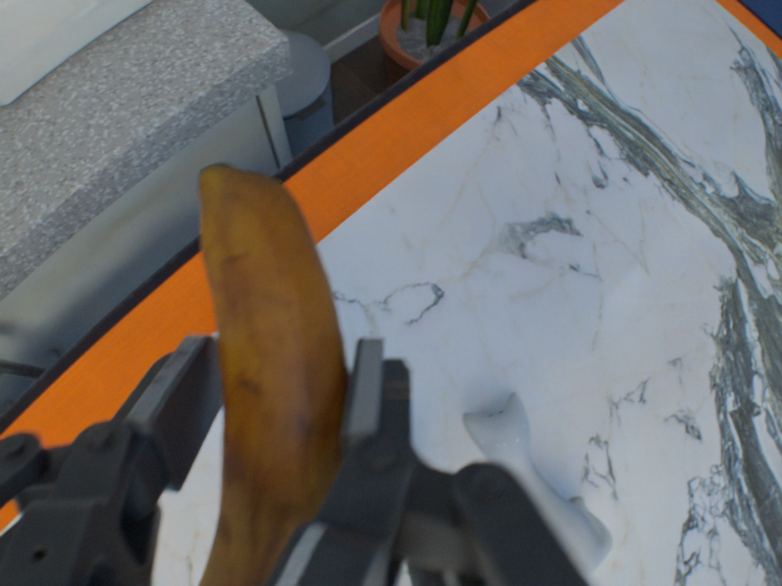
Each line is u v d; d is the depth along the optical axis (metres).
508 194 0.335
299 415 0.106
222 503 0.111
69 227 0.317
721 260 0.333
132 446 0.085
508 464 0.261
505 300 0.315
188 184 0.456
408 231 0.323
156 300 0.302
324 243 0.318
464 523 0.070
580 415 0.297
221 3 0.343
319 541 0.060
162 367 0.107
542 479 0.259
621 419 0.298
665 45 0.388
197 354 0.112
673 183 0.348
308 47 0.971
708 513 0.283
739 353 0.314
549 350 0.307
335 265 0.314
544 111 0.356
